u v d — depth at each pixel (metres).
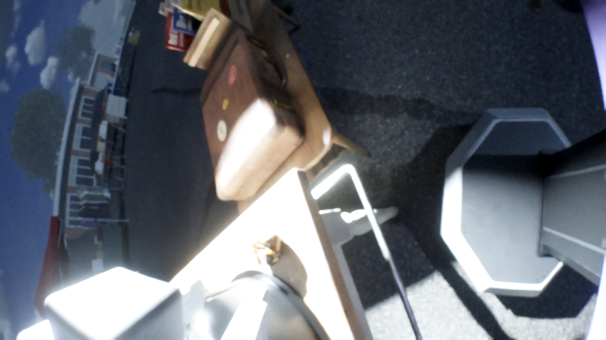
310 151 0.649
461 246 0.546
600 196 0.158
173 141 2.606
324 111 0.633
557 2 0.473
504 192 0.476
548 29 0.520
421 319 0.777
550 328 0.438
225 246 0.376
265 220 0.316
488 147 0.513
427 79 0.857
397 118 0.930
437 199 0.800
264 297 0.130
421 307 0.785
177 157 2.454
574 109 0.463
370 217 0.330
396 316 0.843
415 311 0.797
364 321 0.338
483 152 0.521
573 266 0.230
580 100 0.442
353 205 1.026
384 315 0.875
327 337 0.232
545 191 0.388
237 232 0.356
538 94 0.567
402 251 0.865
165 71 3.332
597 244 0.152
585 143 0.217
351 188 1.040
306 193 0.283
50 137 14.320
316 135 0.641
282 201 0.298
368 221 0.531
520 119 0.457
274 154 0.635
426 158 0.841
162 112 3.121
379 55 1.003
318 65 1.228
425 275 0.794
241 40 0.695
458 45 0.776
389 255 0.307
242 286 0.278
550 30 0.514
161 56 3.745
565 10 0.450
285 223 0.291
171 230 2.442
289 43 0.750
